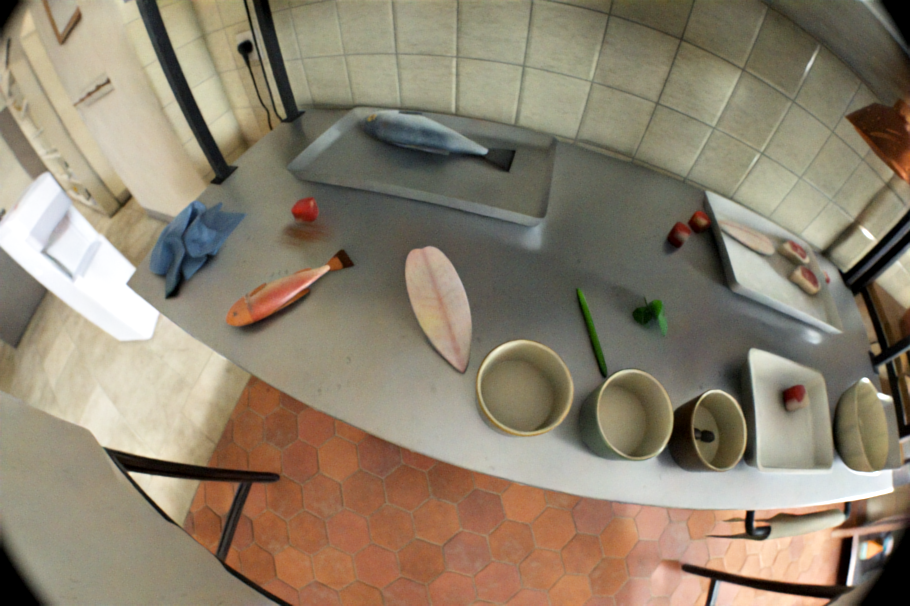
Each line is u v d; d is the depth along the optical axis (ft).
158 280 1.179
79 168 4.500
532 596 2.326
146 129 1.889
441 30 1.446
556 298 1.141
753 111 1.065
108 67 1.242
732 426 0.728
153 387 3.516
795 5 0.359
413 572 2.532
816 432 0.675
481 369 0.832
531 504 2.989
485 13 1.294
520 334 1.058
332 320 1.081
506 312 1.107
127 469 1.093
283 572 2.368
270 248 1.282
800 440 0.702
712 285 1.184
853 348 0.904
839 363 0.870
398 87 1.859
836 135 0.779
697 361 0.973
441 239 1.303
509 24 1.312
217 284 1.167
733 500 0.650
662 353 1.001
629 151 1.688
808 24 0.424
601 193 1.520
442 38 1.490
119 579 0.283
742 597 1.659
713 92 1.129
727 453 0.690
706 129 1.320
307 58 1.780
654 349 1.012
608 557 2.522
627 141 1.640
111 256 3.139
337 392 0.933
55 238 2.110
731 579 1.454
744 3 0.651
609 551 2.559
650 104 1.383
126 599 0.246
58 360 3.416
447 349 0.985
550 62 1.427
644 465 0.780
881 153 0.366
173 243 1.159
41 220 1.699
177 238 1.146
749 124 1.137
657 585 2.169
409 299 1.135
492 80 1.641
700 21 0.867
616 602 2.140
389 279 1.185
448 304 1.062
